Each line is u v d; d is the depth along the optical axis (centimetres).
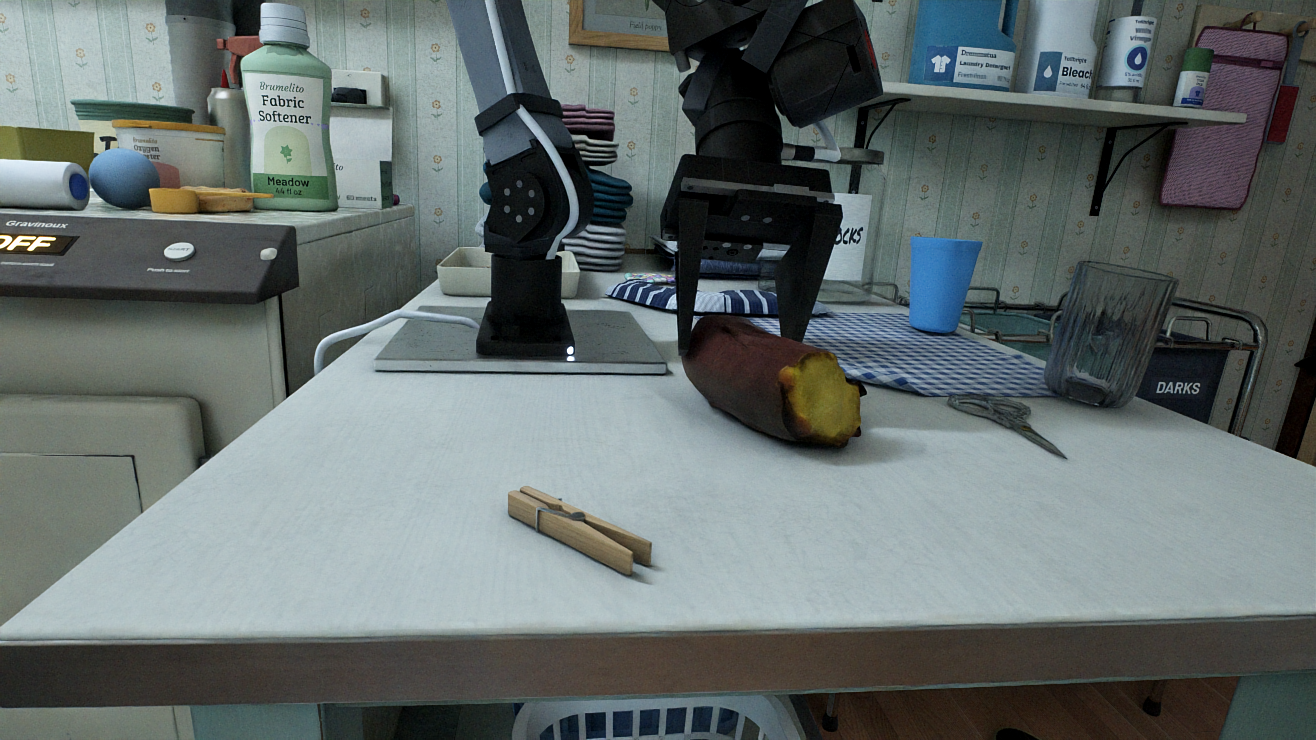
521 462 36.3
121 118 98.7
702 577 26.6
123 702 22.1
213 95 104.7
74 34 127.5
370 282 103.5
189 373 70.8
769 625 24.2
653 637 23.6
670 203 46.6
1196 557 30.3
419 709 136.8
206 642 21.9
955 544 30.3
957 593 26.5
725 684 24.4
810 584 26.6
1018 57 147.4
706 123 47.4
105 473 67.8
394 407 43.5
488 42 54.9
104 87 130.3
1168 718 145.3
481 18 54.7
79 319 68.2
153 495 69.2
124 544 26.4
